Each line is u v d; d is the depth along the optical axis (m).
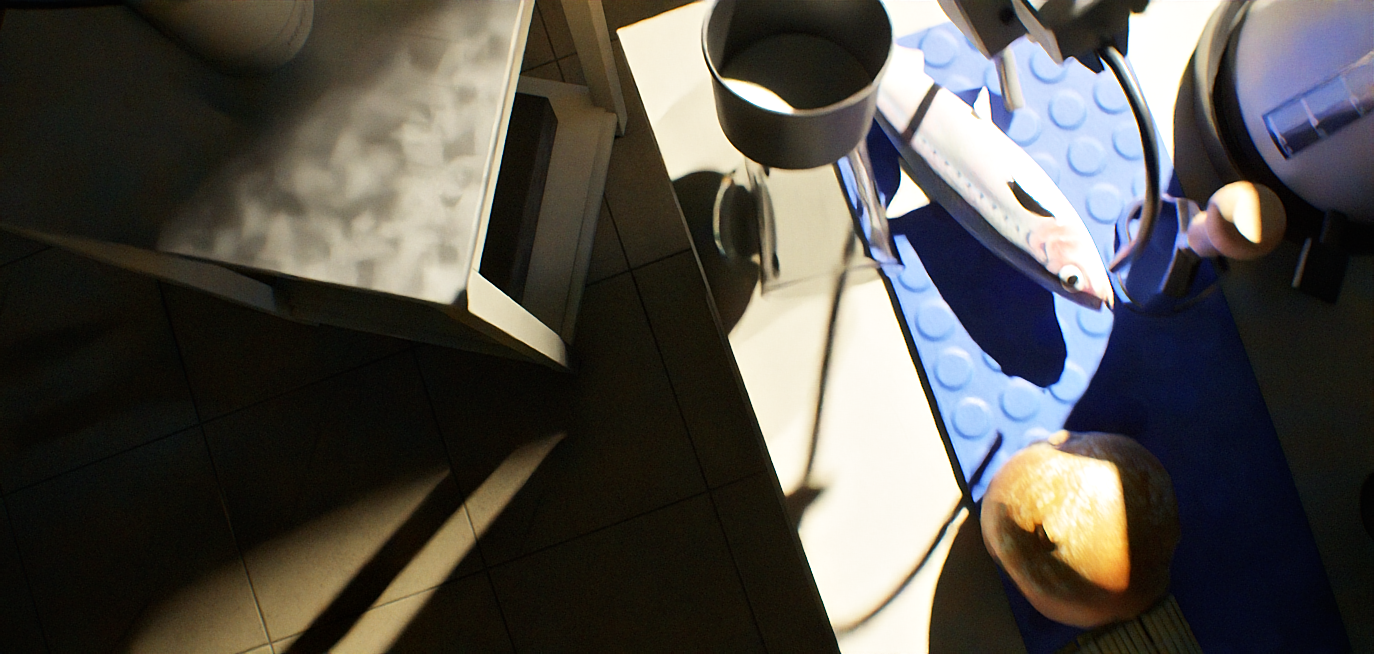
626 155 1.598
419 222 0.795
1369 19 0.510
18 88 0.808
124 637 1.536
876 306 0.649
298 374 1.571
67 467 1.560
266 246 0.795
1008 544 0.593
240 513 1.552
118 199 0.799
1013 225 0.616
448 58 0.807
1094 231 0.648
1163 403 0.638
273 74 0.807
